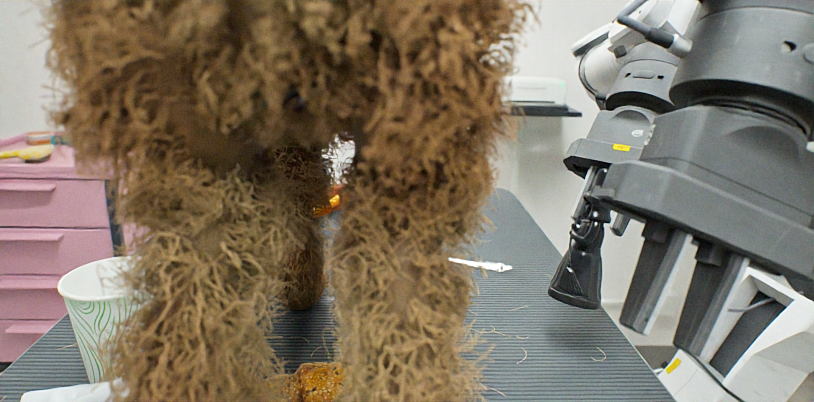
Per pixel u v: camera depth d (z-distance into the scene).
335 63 0.212
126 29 0.198
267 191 0.297
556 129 1.674
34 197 1.235
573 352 0.553
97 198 1.241
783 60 0.271
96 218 1.254
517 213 0.970
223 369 0.231
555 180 1.719
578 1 1.571
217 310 0.245
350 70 0.214
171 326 0.249
